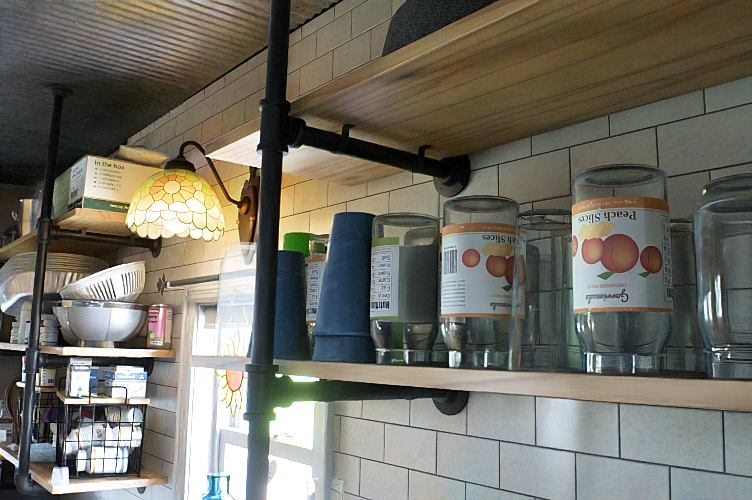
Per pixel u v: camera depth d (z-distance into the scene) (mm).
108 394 1787
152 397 1933
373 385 923
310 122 919
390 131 949
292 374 818
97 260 2238
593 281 525
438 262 752
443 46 679
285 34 891
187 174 1458
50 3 1419
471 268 638
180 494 1689
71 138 2370
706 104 764
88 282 1765
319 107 861
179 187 1422
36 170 2820
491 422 957
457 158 1066
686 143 778
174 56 1686
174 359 1840
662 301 513
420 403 1074
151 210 1397
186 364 1745
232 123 1727
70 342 2037
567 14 605
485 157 1027
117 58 1696
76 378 1736
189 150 1930
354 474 1181
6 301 2286
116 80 1846
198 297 1733
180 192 1416
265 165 860
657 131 808
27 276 2130
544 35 648
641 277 511
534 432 898
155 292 2007
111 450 1735
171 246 1948
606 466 809
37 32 1551
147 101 1998
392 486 1102
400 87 789
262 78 1627
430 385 632
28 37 1572
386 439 1126
